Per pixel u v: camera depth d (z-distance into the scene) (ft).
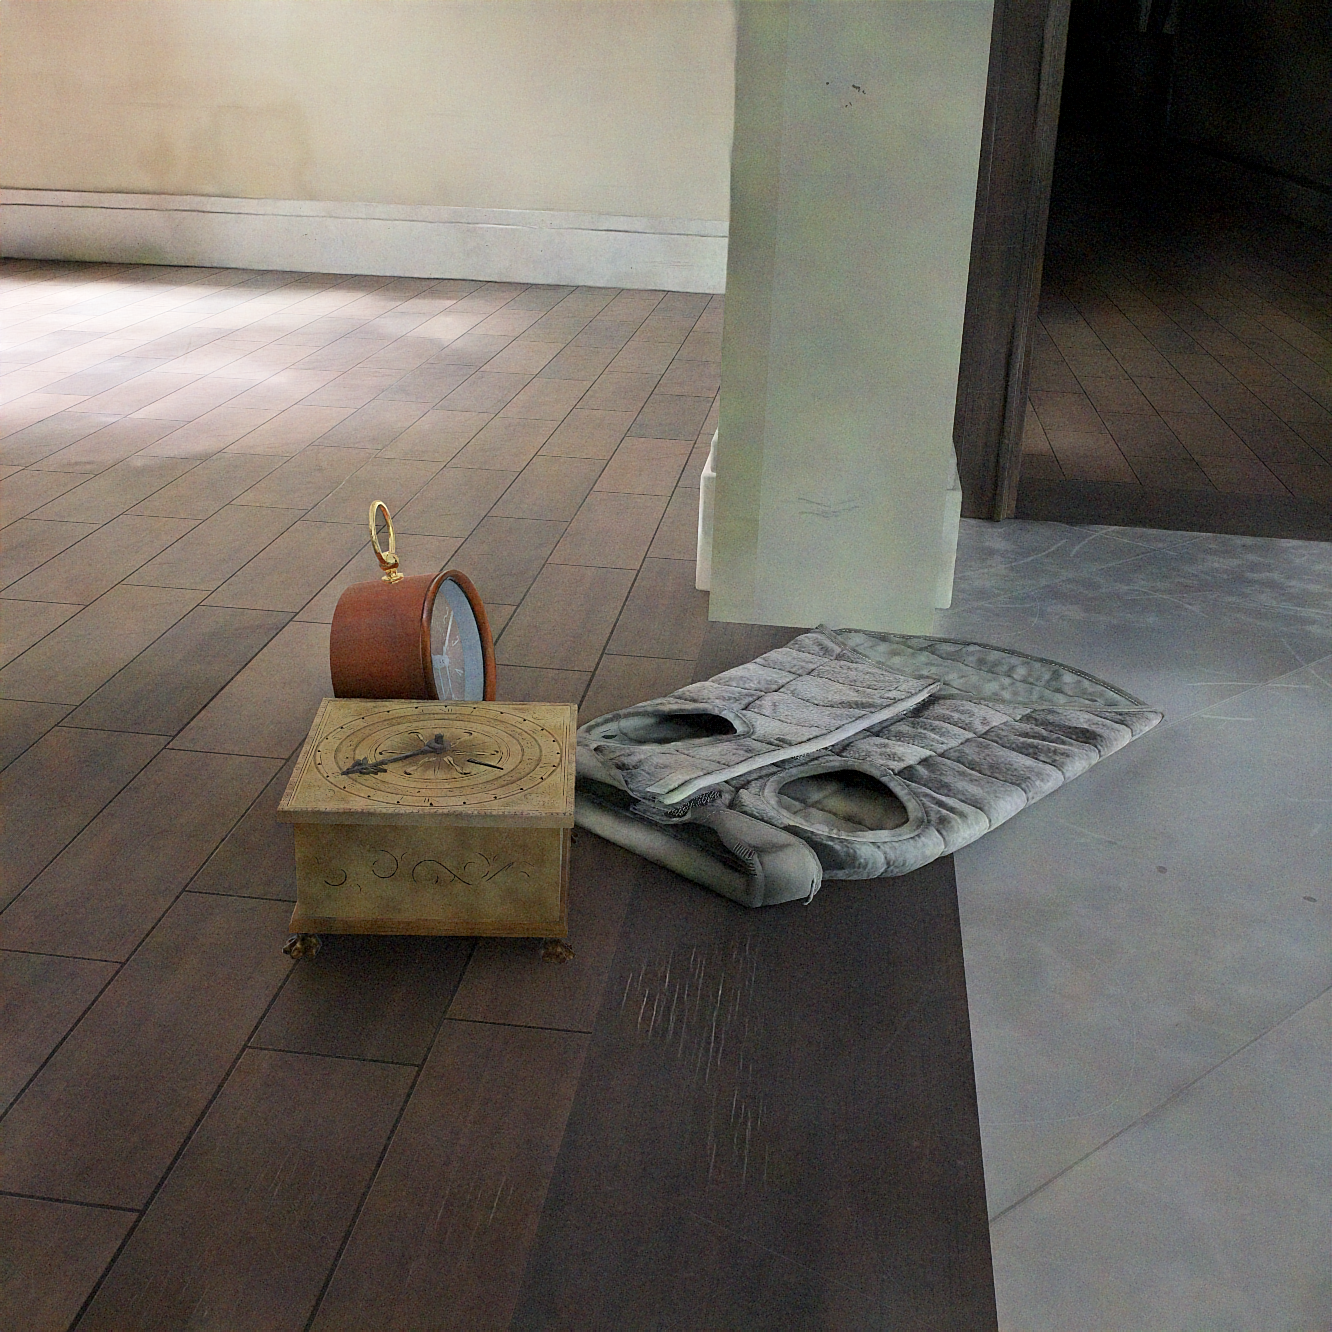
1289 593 4.005
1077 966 2.325
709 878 2.476
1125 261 10.408
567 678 3.280
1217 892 2.547
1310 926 2.456
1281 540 4.449
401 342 6.652
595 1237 1.759
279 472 4.673
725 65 7.890
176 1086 1.975
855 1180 1.866
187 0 8.051
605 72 7.963
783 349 3.407
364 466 4.772
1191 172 18.613
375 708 2.503
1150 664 3.493
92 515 4.206
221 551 3.963
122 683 3.159
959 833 2.593
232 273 8.302
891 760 2.814
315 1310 1.637
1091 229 12.245
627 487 4.668
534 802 2.223
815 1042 2.124
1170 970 2.323
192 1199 1.785
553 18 7.898
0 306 7.155
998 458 4.428
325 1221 1.763
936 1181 1.869
